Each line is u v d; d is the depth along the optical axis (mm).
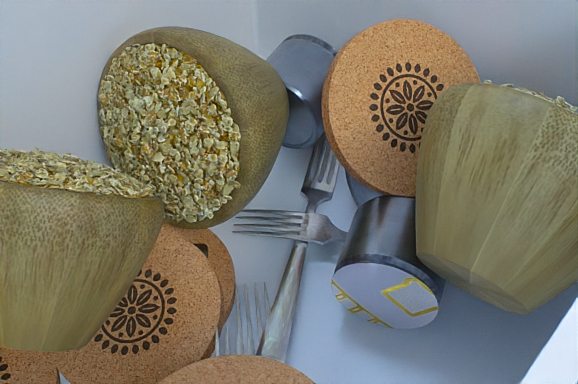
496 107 363
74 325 386
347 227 507
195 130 440
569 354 120
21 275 361
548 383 117
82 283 373
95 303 387
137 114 456
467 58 465
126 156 470
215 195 453
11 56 421
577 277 378
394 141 448
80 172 379
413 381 440
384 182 445
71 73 463
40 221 354
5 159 374
